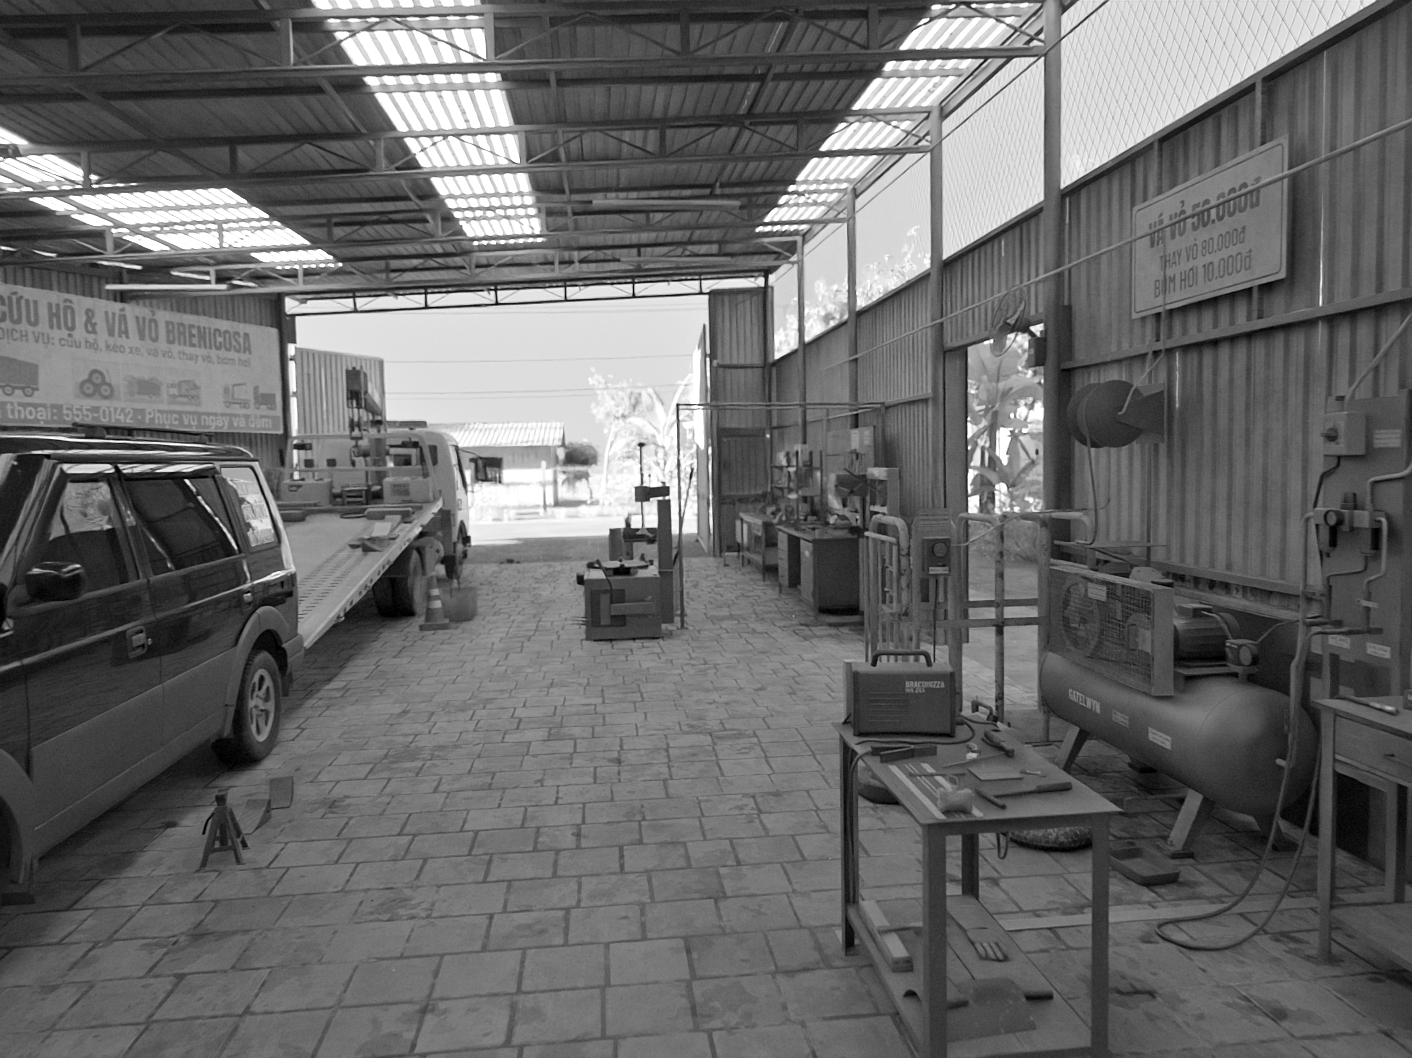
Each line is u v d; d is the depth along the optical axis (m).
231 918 3.501
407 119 7.895
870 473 8.916
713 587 12.503
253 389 14.737
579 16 5.721
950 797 2.324
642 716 6.186
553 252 13.222
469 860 3.975
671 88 7.625
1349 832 3.862
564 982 3.022
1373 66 3.737
